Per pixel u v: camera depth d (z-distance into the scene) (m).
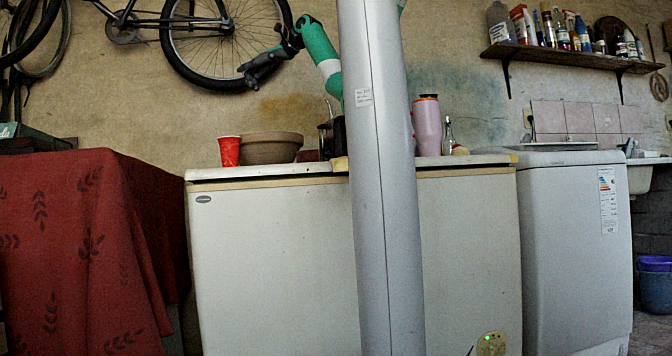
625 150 2.152
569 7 2.277
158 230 1.268
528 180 1.340
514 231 1.251
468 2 2.129
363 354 0.667
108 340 0.761
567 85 2.219
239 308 1.086
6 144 0.956
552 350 1.285
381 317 0.635
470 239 1.220
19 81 1.595
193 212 1.084
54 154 0.859
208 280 1.076
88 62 1.741
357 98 0.660
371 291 0.645
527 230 1.360
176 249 1.506
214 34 1.864
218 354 1.065
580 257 1.327
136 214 0.953
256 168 1.120
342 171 1.128
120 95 1.764
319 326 1.122
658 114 2.373
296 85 1.920
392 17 0.672
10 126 1.150
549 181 1.319
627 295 1.365
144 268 0.957
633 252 2.209
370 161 0.648
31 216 0.810
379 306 0.636
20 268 0.776
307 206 1.138
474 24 2.124
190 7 1.836
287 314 1.108
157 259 1.213
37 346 0.770
